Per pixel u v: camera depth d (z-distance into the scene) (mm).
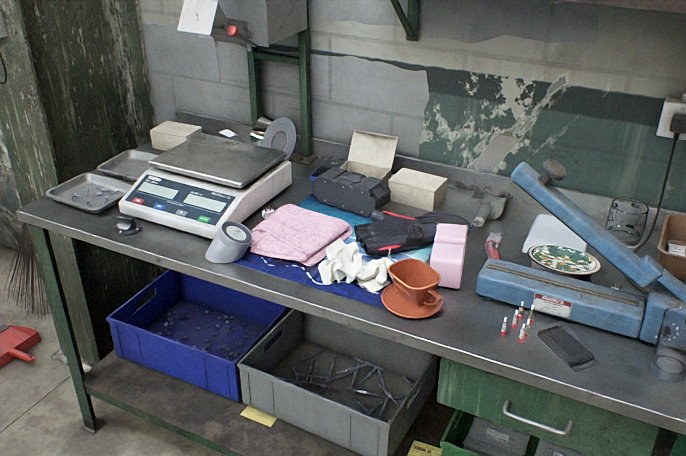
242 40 1709
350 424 1801
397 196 1812
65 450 2117
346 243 1631
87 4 2092
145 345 2088
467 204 1813
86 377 2118
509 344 1310
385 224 1627
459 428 1874
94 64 2173
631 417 1183
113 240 1649
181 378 2083
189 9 1615
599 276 1515
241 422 1955
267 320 2288
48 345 2557
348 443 1842
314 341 2233
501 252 1603
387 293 1433
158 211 1689
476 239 1655
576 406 1254
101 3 2141
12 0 1765
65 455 2100
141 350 2111
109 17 2183
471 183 1872
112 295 2505
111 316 2120
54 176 2023
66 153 2154
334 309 1407
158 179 1767
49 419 2230
